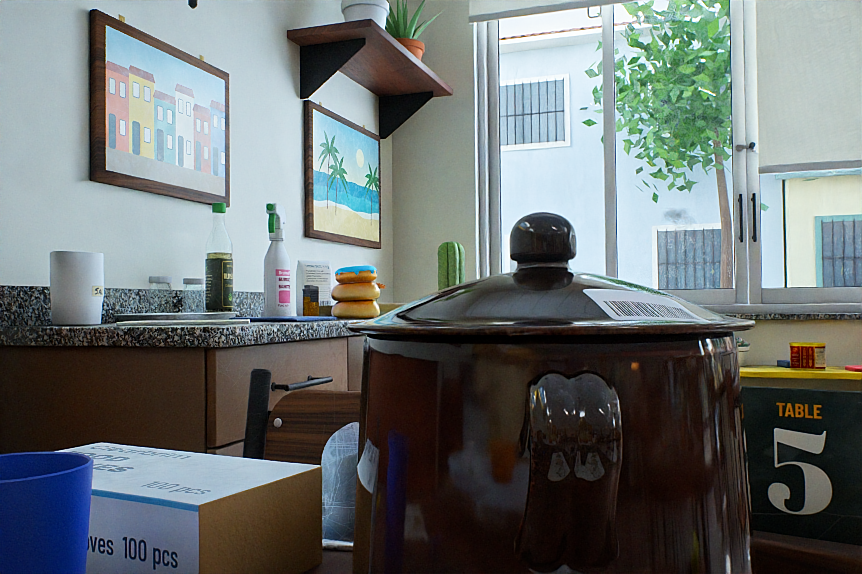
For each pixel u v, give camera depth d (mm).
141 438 1197
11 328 1271
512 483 274
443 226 2972
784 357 2575
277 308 1691
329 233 2477
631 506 272
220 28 1962
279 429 799
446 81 2979
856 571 418
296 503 453
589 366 274
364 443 328
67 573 326
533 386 248
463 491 280
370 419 322
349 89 2685
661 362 280
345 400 777
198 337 1153
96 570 419
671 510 276
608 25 2828
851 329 2512
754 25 2666
